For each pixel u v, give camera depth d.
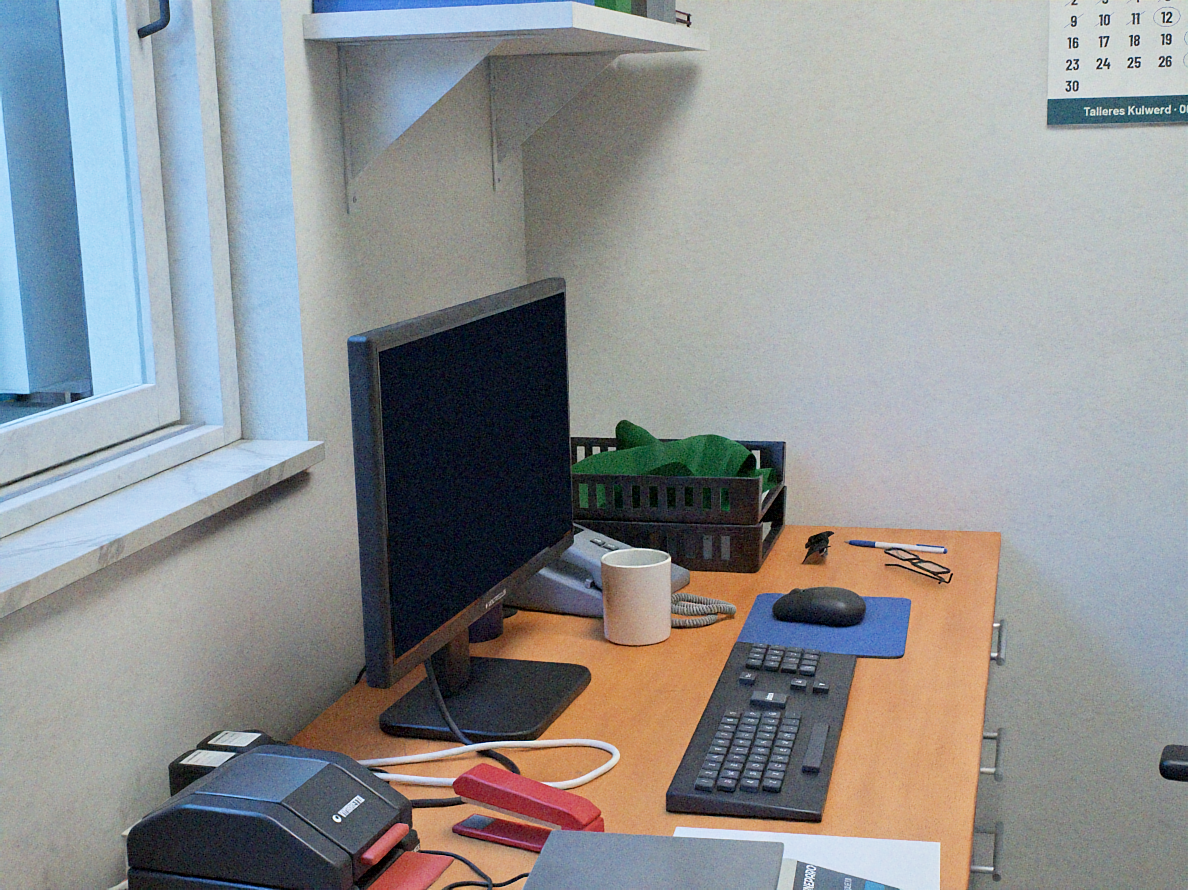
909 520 2.424
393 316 1.987
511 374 1.728
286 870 1.172
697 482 2.190
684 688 1.765
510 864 1.358
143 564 1.441
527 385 1.775
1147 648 2.373
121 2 1.624
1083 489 2.352
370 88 1.823
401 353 1.466
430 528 1.539
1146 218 2.261
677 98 2.391
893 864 1.324
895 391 2.393
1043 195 2.289
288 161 1.705
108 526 1.401
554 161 2.455
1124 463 2.331
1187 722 2.379
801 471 2.451
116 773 1.406
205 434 1.699
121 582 1.406
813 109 2.345
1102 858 2.449
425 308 2.090
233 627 1.606
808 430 2.437
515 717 1.653
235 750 1.416
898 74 2.307
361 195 1.885
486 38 1.767
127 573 1.416
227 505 1.546
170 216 1.706
